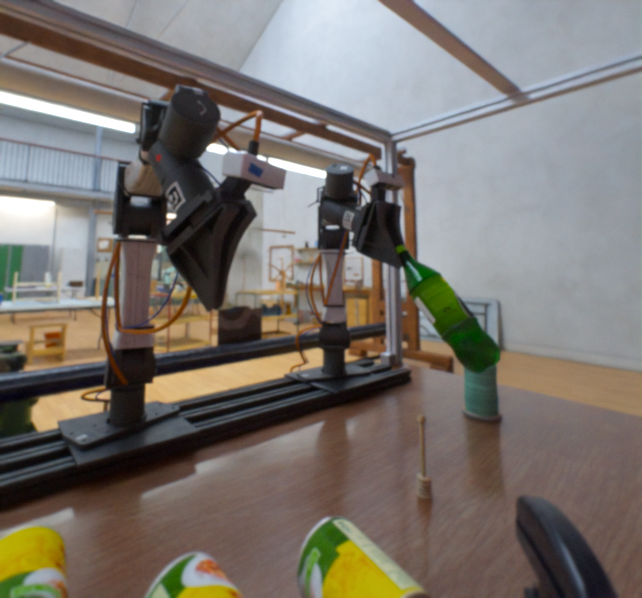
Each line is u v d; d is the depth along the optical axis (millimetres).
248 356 3299
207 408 786
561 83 980
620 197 4770
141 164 572
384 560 320
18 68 2367
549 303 5258
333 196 739
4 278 9441
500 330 5712
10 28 2188
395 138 1370
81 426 673
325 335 986
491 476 585
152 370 666
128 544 436
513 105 1066
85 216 11210
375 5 8145
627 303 4635
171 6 9984
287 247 9717
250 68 11807
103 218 11537
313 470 600
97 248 11327
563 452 665
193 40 10972
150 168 574
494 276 5847
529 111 5659
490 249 5928
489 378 809
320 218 1057
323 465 616
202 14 10423
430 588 379
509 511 501
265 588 377
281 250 9890
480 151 6175
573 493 542
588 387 3879
